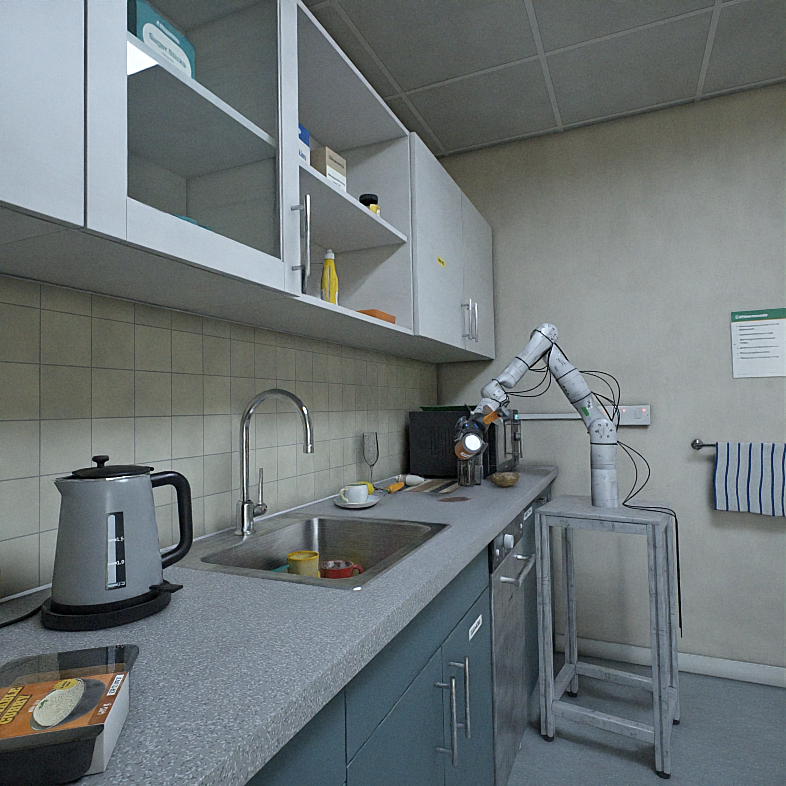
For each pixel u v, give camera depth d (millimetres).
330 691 642
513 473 1988
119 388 1108
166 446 1215
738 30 1997
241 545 1247
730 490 2301
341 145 1877
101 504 795
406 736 937
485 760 1399
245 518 1317
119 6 756
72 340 1018
